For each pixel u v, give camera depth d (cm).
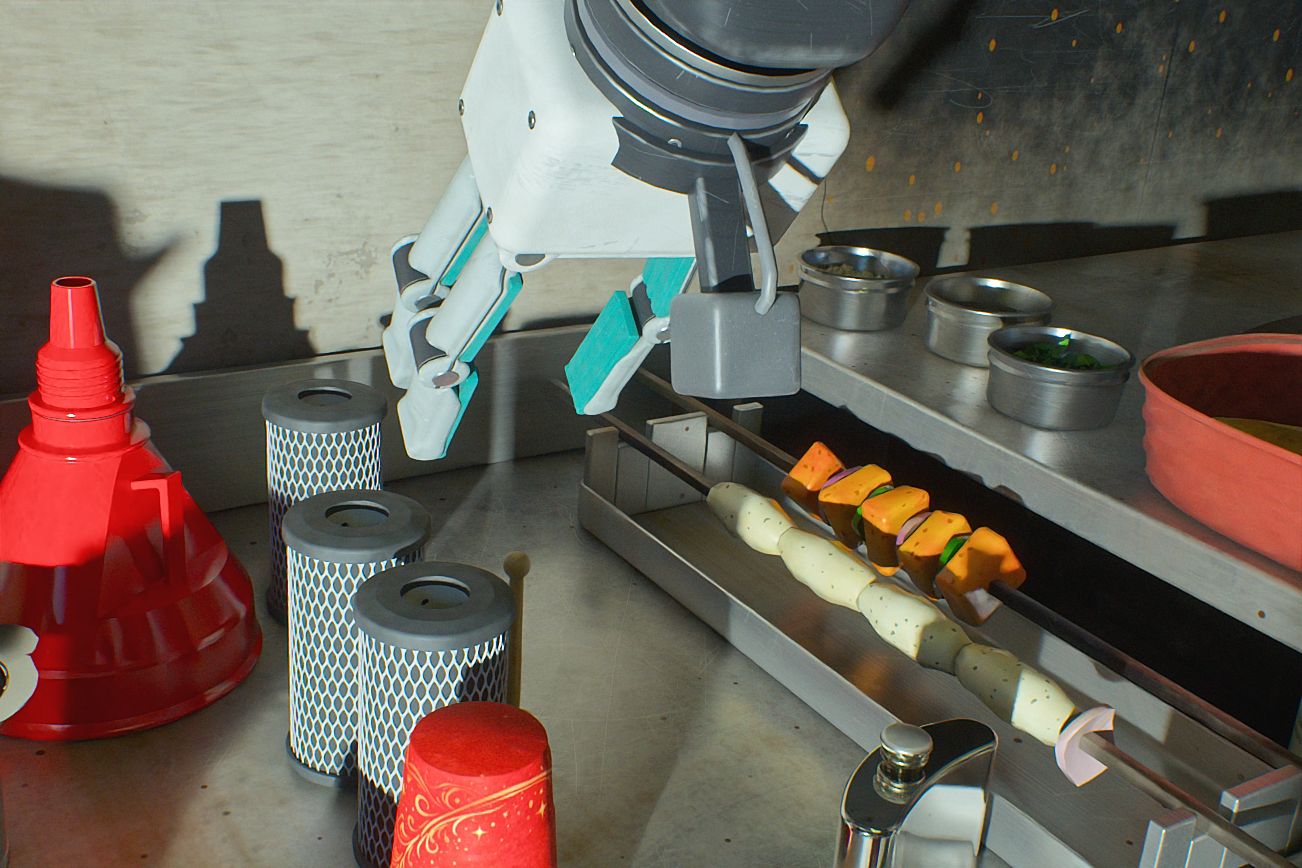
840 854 55.2
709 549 92.5
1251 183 140.4
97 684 69.6
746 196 33.8
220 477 92.6
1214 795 72.1
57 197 83.3
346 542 63.5
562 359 103.2
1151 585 101.3
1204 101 132.6
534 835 52.8
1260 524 73.5
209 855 63.3
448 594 61.4
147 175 85.4
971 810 60.6
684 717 75.5
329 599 64.4
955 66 115.4
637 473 95.1
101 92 82.5
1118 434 88.9
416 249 42.9
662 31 32.8
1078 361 90.7
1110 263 126.5
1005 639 83.0
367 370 95.4
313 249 92.4
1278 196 143.3
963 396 93.2
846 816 54.8
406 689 58.3
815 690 76.2
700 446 97.1
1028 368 87.8
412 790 52.2
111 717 70.4
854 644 82.8
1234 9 130.3
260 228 90.1
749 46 31.1
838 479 86.7
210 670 73.2
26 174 82.0
